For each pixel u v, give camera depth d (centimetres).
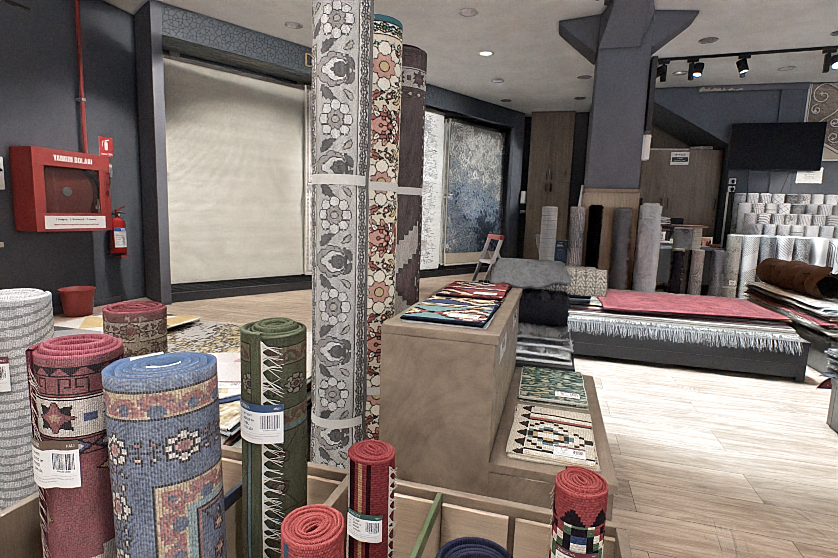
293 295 574.7
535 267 205.2
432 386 109.7
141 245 523.0
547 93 747.5
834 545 156.0
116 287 496.6
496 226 930.9
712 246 575.4
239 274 600.6
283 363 79.8
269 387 79.4
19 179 391.8
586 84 690.2
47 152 396.7
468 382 107.2
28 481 102.8
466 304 130.0
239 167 584.5
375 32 134.4
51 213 403.4
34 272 416.9
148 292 523.4
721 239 693.9
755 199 650.0
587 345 353.8
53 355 64.3
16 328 98.4
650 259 437.6
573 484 71.6
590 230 462.8
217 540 66.1
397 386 112.2
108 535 69.4
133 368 62.7
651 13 431.4
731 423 248.8
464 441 109.1
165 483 60.0
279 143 617.3
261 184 606.8
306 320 447.2
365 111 117.1
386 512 78.8
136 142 507.7
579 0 425.9
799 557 149.7
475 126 850.2
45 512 69.0
